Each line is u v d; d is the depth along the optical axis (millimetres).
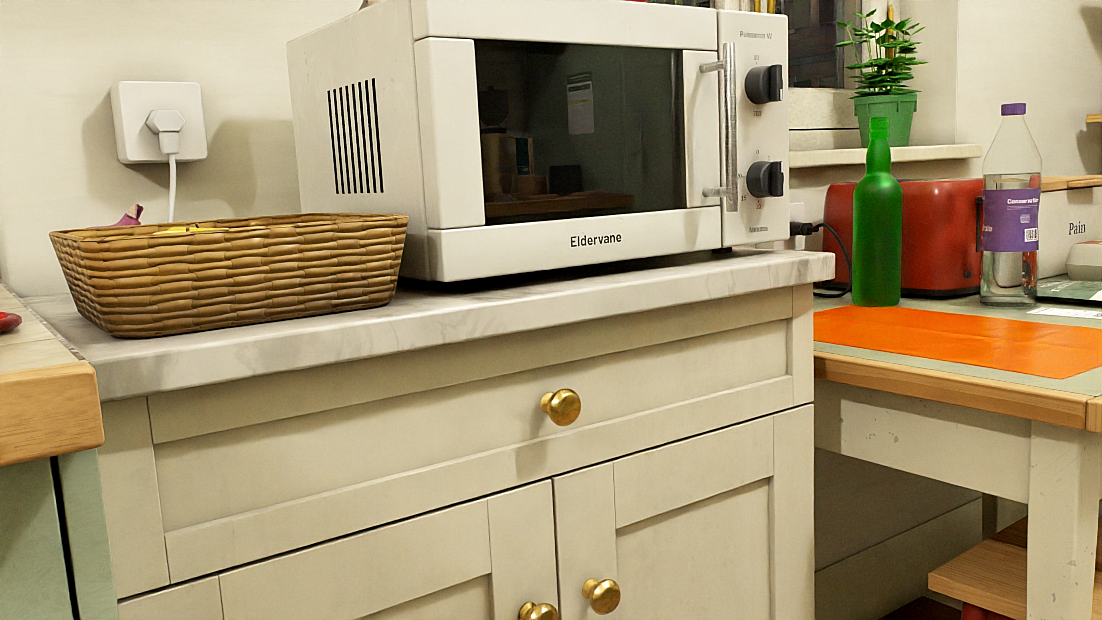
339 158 924
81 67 968
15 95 935
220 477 660
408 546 748
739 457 975
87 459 479
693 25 906
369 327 680
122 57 990
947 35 1928
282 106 1097
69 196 973
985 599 1072
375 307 743
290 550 697
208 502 656
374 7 812
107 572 490
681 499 930
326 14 1117
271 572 681
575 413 796
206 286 650
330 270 702
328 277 703
